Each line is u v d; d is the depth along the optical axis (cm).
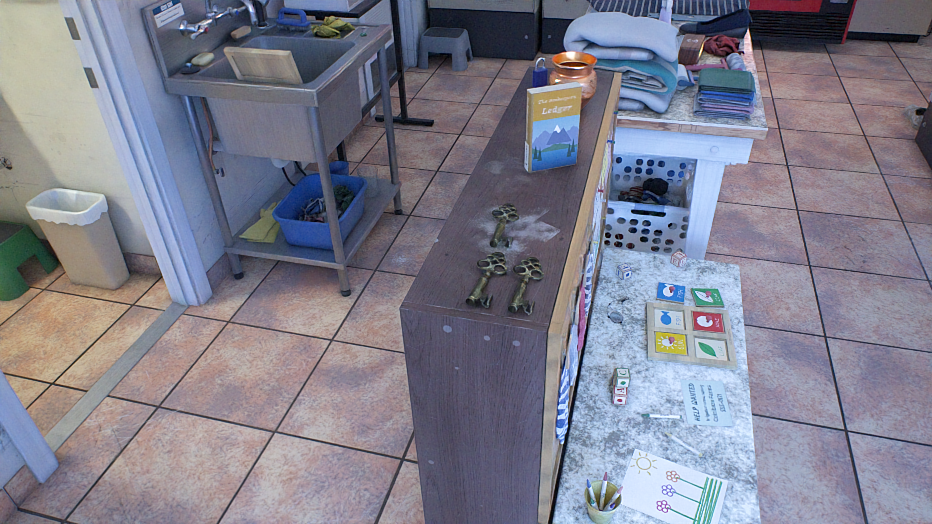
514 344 103.3
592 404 161.2
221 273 284.1
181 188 253.3
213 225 275.7
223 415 226.2
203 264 272.7
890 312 256.8
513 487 124.9
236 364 245.5
